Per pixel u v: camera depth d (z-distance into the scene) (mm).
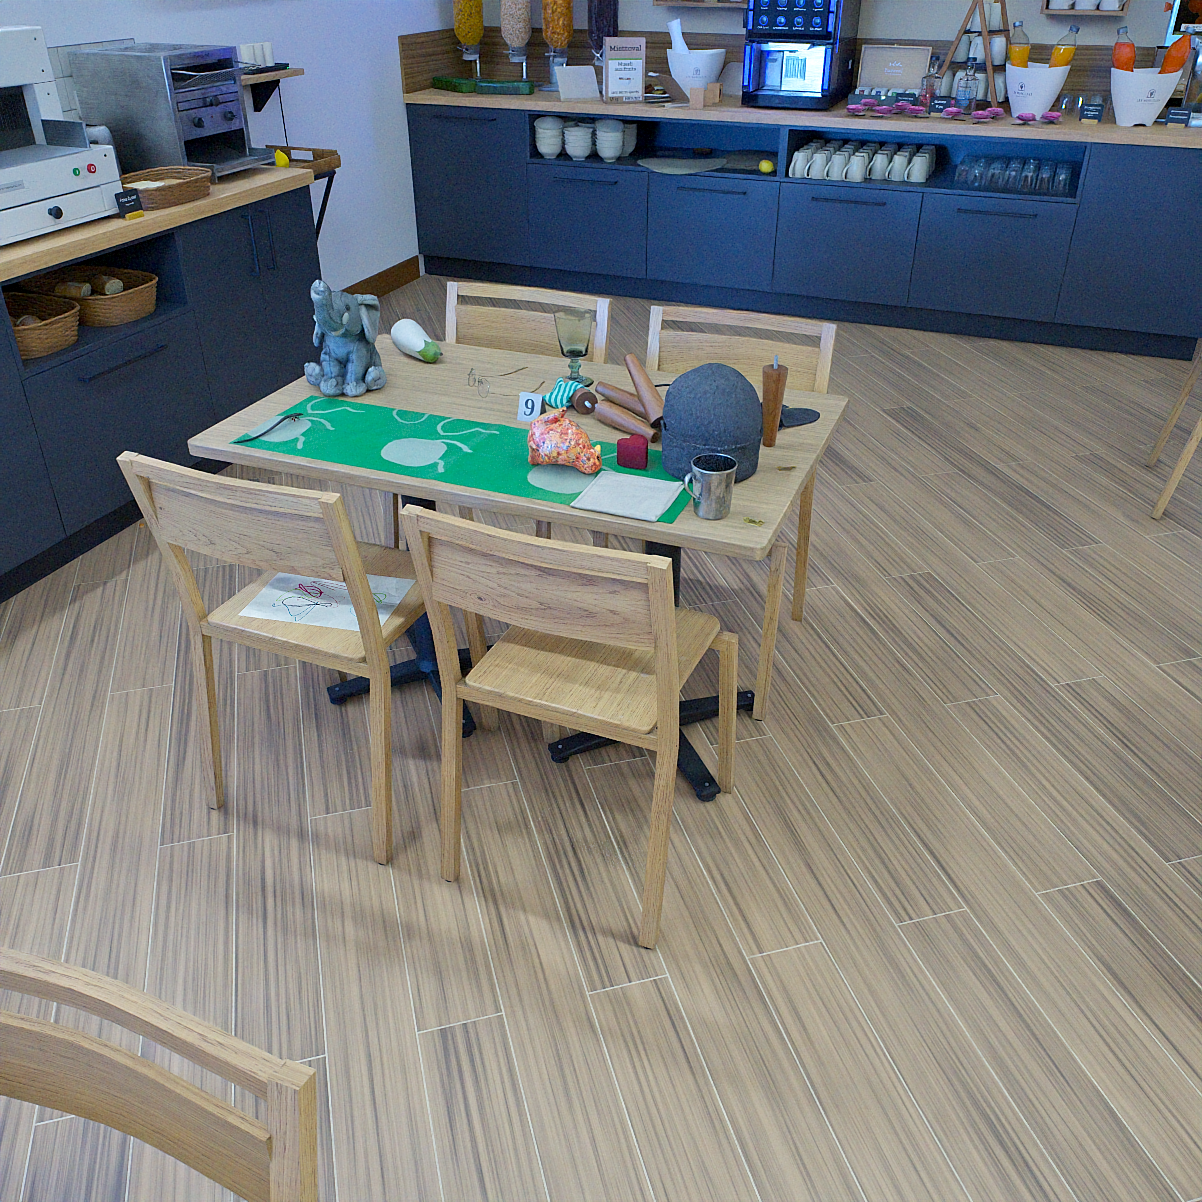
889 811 2372
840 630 2985
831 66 4883
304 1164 915
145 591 3160
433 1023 1912
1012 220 4798
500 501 1981
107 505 3338
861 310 5281
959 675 2805
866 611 3068
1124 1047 1871
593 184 5419
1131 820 2348
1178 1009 1937
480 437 2216
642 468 2087
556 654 2071
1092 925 2100
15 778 2463
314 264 4053
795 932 2086
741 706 2644
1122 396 4482
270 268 3805
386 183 5563
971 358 4880
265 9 4514
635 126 5468
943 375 4693
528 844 2286
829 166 4982
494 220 5709
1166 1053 1862
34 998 1956
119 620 3027
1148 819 2351
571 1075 1825
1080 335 4969
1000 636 2961
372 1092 1798
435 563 1828
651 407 2184
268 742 2573
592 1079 1819
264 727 2621
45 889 2179
